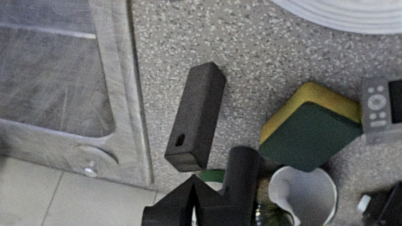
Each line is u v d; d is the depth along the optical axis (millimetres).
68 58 614
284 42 349
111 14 359
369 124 331
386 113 329
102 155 549
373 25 249
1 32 646
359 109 350
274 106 416
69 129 547
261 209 467
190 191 250
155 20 359
